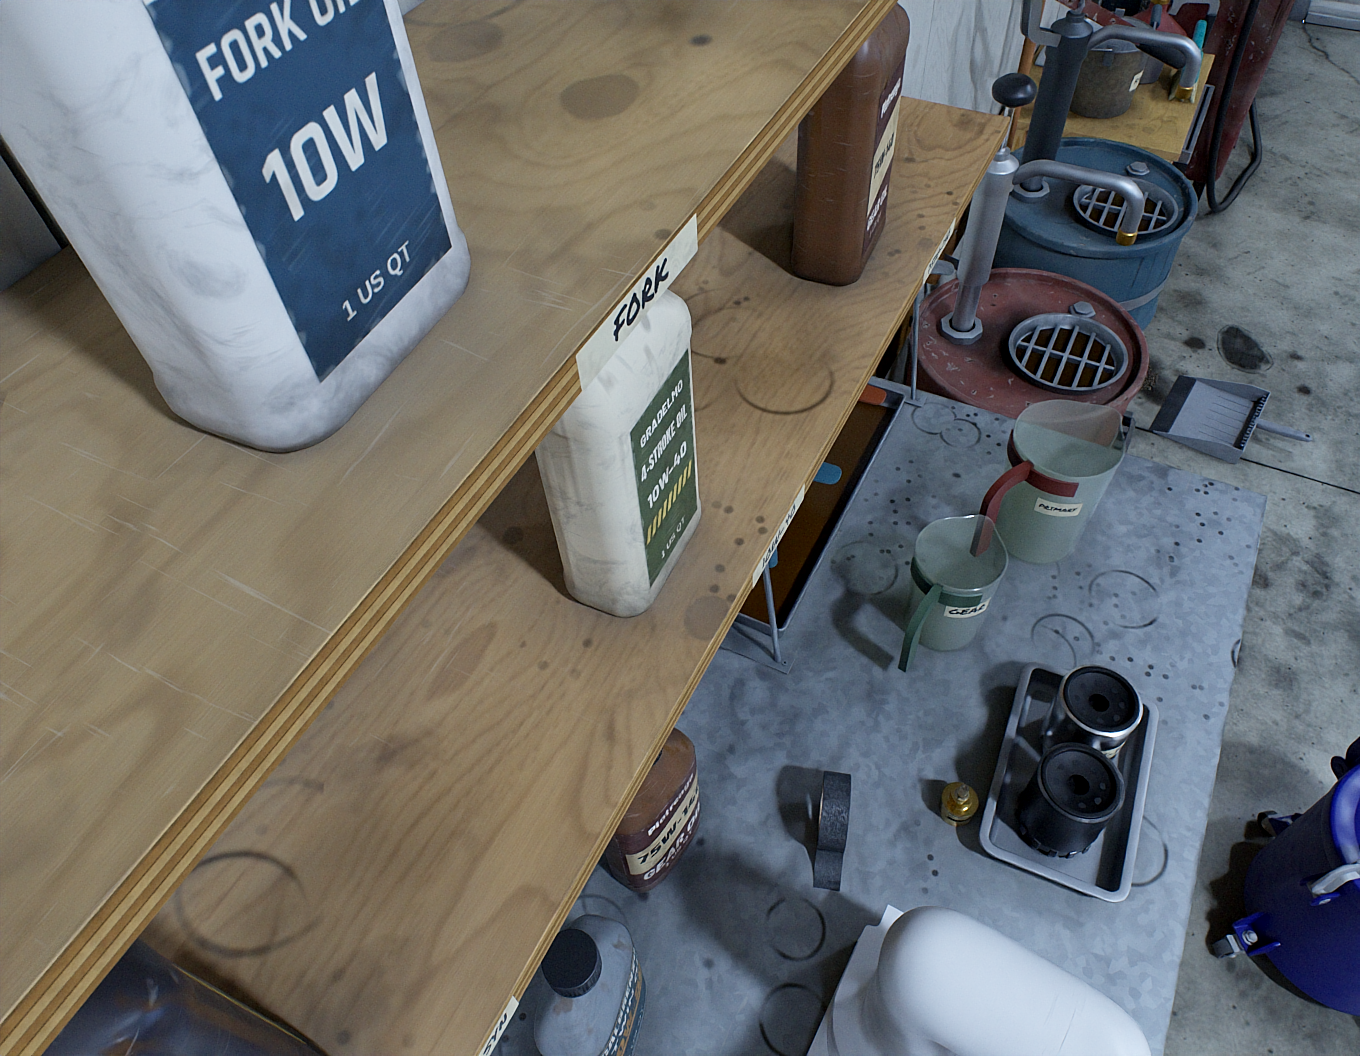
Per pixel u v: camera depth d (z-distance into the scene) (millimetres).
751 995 858
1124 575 1119
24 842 215
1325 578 2156
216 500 276
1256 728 1941
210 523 271
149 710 234
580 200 363
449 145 392
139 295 247
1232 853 1788
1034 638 1072
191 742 228
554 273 335
